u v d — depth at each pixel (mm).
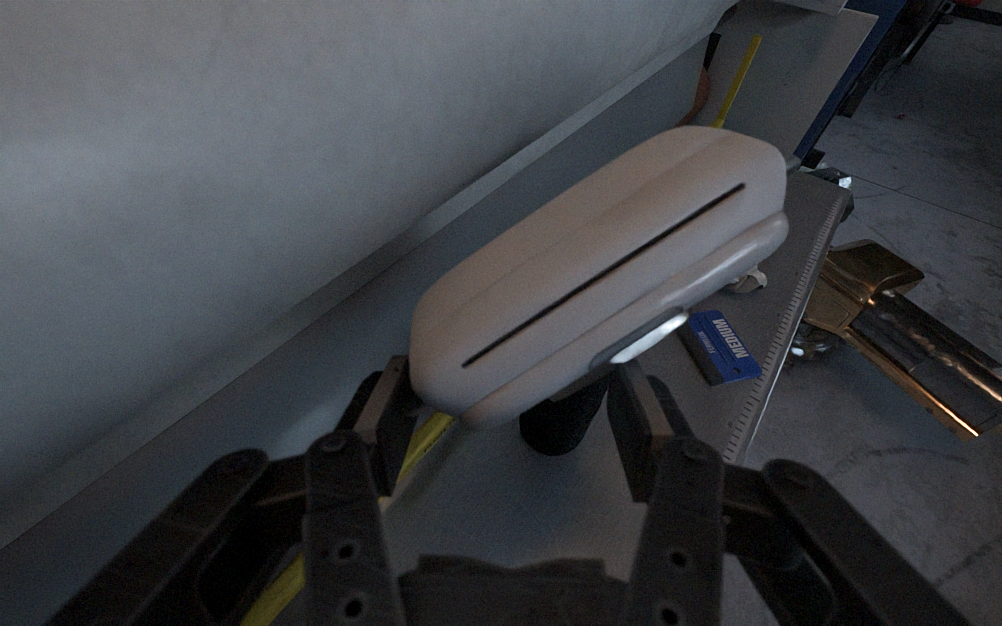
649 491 99
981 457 1420
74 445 71
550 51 114
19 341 53
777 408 1497
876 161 2593
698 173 93
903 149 2703
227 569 87
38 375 57
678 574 61
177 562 68
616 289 93
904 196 2370
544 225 102
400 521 389
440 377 99
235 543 87
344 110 75
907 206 2311
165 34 56
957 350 1193
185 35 57
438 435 396
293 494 86
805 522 75
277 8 65
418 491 406
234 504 78
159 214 59
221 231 67
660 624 55
